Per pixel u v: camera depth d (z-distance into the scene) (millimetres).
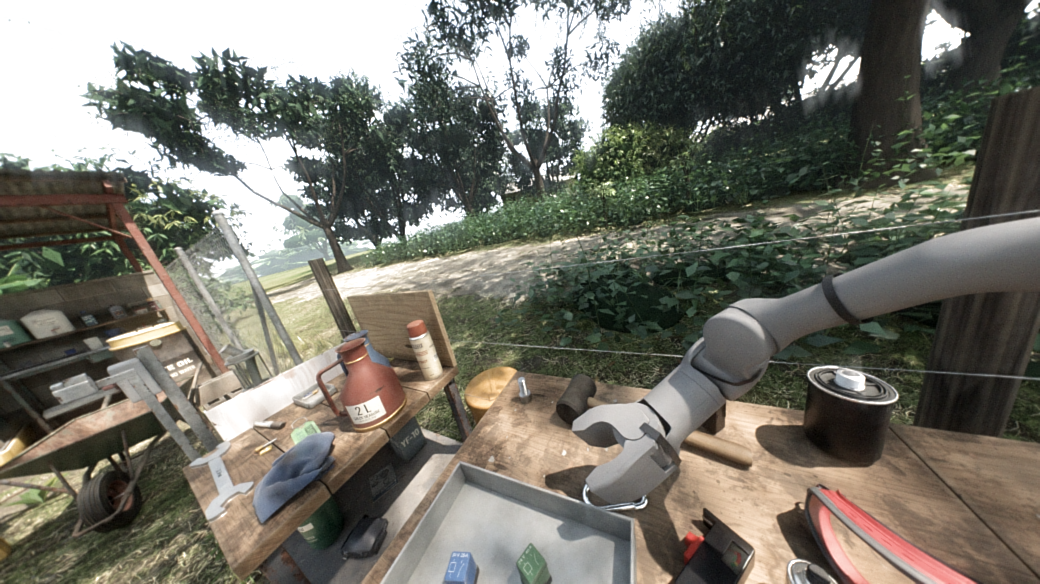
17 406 3088
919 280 173
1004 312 388
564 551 338
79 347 3440
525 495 398
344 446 623
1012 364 401
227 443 727
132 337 2884
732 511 341
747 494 355
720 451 398
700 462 408
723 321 285
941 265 165
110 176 2656
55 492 1993
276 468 518
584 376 583
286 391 875
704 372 325
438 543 379
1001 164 359
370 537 726
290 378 885
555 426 539
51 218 3038
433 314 822
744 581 278
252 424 800
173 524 1469
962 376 436
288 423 771
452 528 394
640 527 346
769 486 358
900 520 299
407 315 896
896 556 231
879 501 318
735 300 2159
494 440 540
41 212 2904
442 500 408
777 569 284
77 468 1631
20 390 3110
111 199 2725
